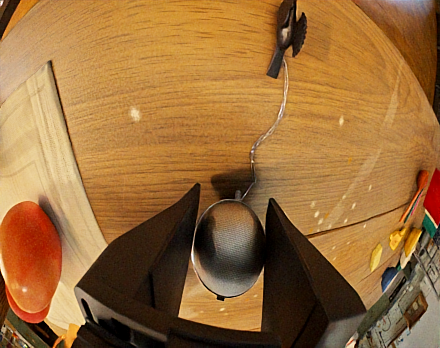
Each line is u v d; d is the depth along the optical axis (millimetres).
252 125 103
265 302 85
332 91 94
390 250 257
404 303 1459
